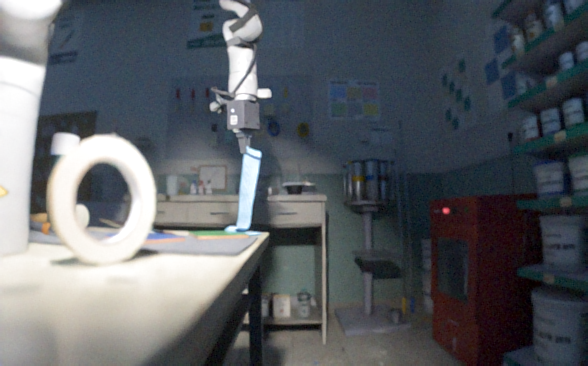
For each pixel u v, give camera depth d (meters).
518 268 1.165
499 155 1.793
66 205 0.217
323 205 1.882
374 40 2.708
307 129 2.515
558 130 0.986
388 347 1.672
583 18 0.796
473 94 2.061
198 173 2.467
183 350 0.125
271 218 1.854
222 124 2.510
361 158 2.568
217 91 0.702
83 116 2.429
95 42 2.543
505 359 1.101
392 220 2.524
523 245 1.290
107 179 2.403
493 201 1.304
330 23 2.699
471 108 2.091
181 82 2.530
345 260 2.462
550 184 1.048
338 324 2.123
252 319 0.704
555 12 0.936
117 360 0.085
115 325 0.115
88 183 2.366
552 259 1.014
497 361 1.215
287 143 2.525
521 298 1.259
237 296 0.385
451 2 2.273
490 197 1.305
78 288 0.163
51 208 0.211
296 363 1.531
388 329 1.908
